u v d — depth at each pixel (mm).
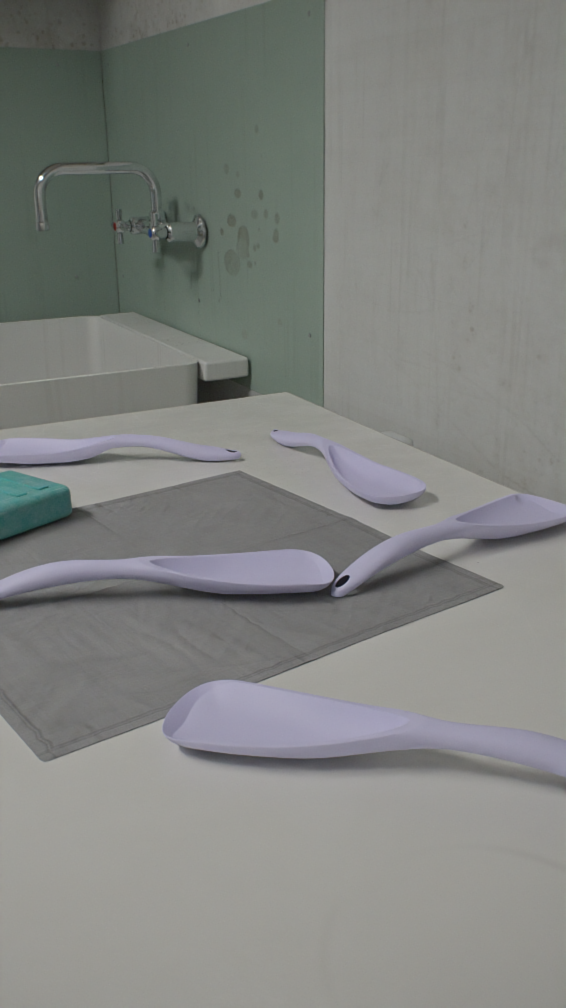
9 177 2113
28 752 566
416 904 449
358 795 524
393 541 778
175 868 473
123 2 1960
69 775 545
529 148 1016
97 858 481
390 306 1292
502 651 671
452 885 460
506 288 1082
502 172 1057
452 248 1155
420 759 554
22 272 2184
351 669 650
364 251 1326
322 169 1383
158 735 580
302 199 1447
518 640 686
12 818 511
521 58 1005
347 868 471
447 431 1225
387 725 551
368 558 765
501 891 456
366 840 490
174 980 410
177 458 1105
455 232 1145
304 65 1380
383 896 454
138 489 1005
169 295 2002
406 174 1212
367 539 865
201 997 402
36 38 2060
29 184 2136
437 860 476
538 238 1025
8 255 2159
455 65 1098
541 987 405
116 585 776
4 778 543
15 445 1122
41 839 495
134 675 645
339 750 534
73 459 1080
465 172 1112
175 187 1876
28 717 600
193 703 598
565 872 468
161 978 412
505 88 1033
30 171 2129
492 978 409
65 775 545
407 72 1177
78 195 2190
